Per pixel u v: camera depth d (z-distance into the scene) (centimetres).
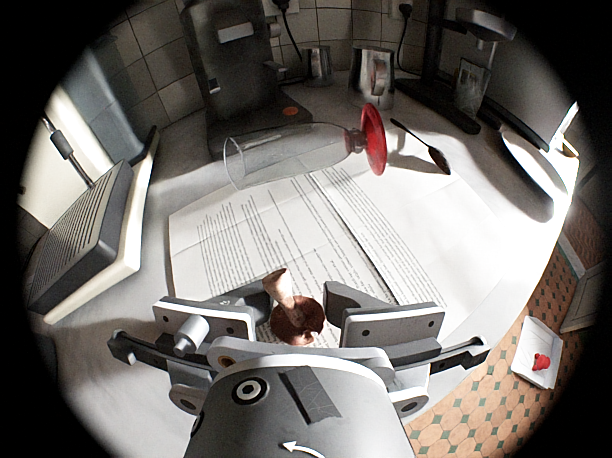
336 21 31.3
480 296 13.9
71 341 12.4
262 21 17.2
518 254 15.3
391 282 15.6
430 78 32.4
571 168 24.3
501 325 12.2
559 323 66.3
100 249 12.3
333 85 37.5
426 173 21.5
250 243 18.4
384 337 7.1
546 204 18.3
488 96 32.2
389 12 29.8
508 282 14.0
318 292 15.8
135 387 11.2
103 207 14.4
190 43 16.0
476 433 50.4
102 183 17.3
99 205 14.8
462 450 46.8
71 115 10.3
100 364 11.7
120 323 14.6
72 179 15.3
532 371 58.0
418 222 18.2
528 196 19.3
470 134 27.0
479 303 13.6
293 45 34.8
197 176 24.4
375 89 24.1
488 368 70.7
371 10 29.3
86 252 11.6
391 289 15.3
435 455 50.0
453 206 18.9
